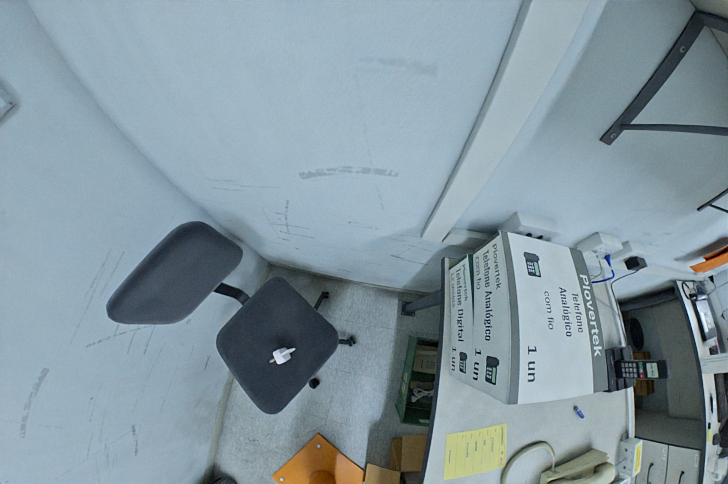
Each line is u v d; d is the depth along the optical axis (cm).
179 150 29.2
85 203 18.0
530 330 16.8
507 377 14.5
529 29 7.5
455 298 34.6
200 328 57.6
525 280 20.5
